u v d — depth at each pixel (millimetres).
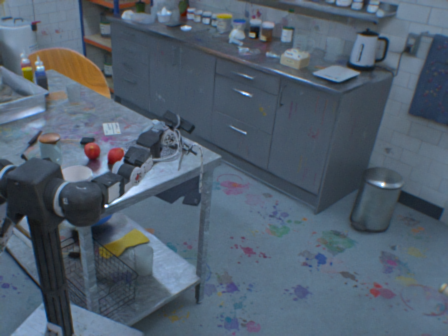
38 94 2381
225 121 3620
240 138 3564
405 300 2617
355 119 3020
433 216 3263
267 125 3315
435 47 2787
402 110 3158
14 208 1329
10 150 2104
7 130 2271
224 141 3710
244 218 3236
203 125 3830
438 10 2781
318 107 2946
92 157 2008
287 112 3142
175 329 2427
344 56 3312
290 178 3331
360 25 3165
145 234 2752
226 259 2882
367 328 2448
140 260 2563
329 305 2579
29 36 4242
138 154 1459
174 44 3741
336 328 2446
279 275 2771
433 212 3253
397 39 3017
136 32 4051
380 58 3144
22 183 1257
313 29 3438
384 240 3055
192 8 4095
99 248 2619
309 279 2746
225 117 3604
